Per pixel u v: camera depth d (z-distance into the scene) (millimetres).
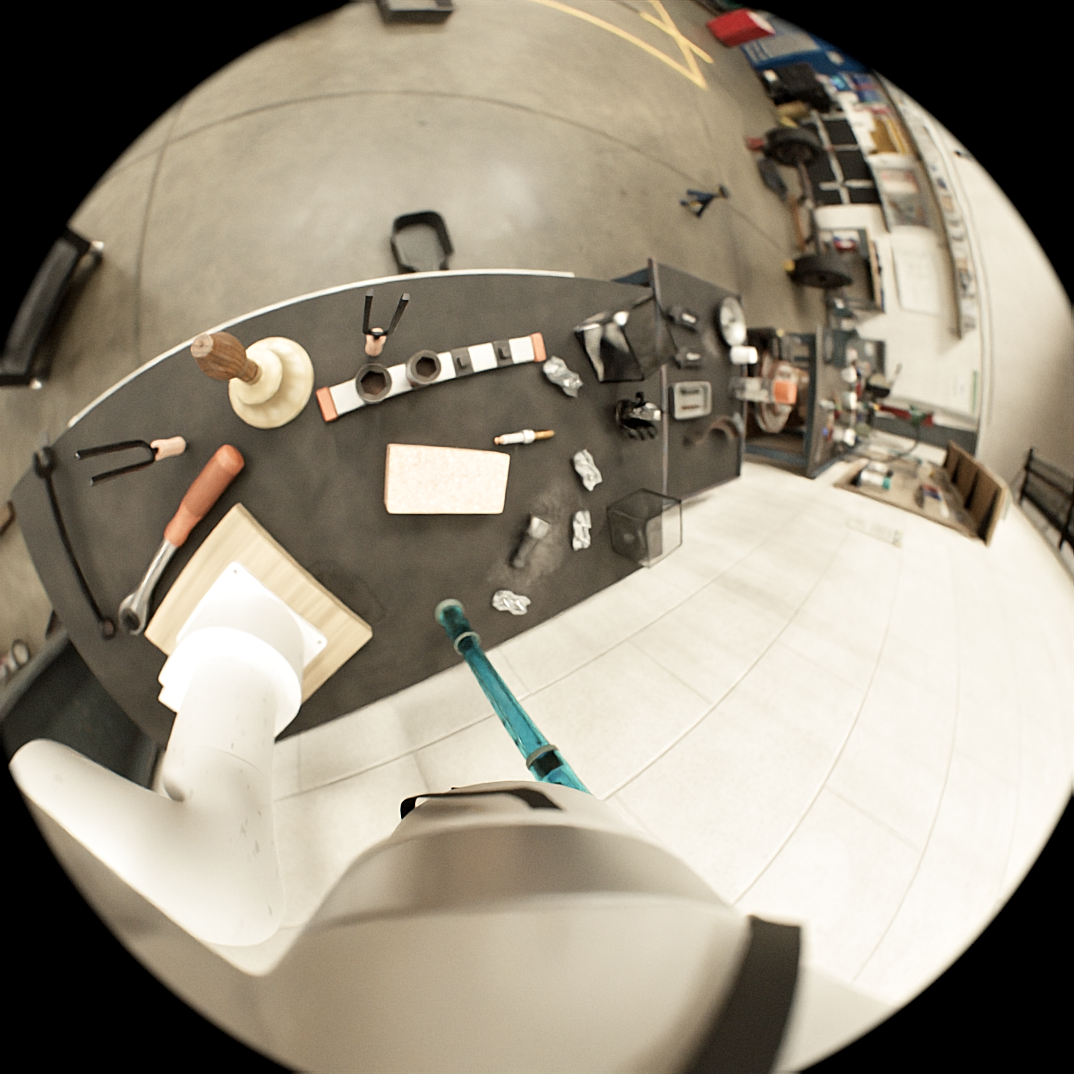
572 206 1045
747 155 1310
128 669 159
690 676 472
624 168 1032
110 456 116
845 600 540
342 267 756
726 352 778
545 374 335
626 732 404
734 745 350
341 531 286
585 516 436
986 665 236
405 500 284
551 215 1028
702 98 827
